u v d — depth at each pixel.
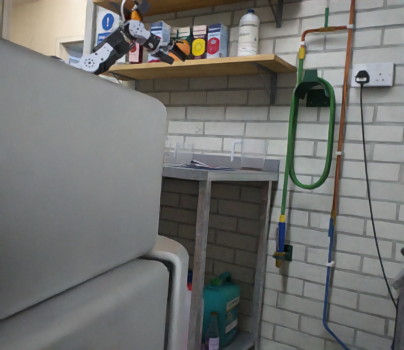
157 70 2.016
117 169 0.199
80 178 0.171
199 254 1.432
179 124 2.182
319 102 1.782
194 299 1.442
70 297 0.170
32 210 0.145
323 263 1.780
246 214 1.972
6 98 0.129
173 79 2.203
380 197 1.662
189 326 1.453
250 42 1.828
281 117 1.882
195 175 1.406
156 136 0.240
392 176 1.637
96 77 0.180
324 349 1.780
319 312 1.787
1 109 0.127
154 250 0.264
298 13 1.843
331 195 1.767
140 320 0.204
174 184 2.198
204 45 1.991
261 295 1.883
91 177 0.178
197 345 1.458
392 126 1.638
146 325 0.211
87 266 0.181
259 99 1.942
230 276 1.913
